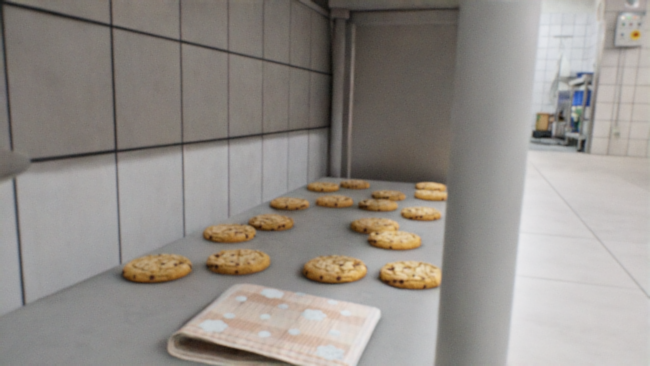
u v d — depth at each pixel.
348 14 1.850
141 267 0.783
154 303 0.687
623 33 5.725
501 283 0.269
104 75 0.821
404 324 0.645
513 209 0.263
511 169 0.258
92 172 0.812
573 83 6.846
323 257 0.859
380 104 1.964
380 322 0.649
